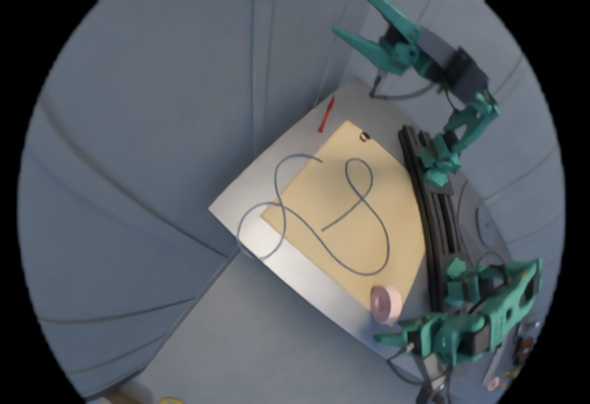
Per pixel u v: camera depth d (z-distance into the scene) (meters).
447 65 0.112
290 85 0.392
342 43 0.422
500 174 0.389
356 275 0.346
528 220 0.331
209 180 0.382
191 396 0.796
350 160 0.428
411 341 0.189
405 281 0.357
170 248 0.399
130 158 0.178
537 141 0.180
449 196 0.405
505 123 0.282
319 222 0.369
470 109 0.225
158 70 0.139
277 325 1.071
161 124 0.192
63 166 0.086
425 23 0.282
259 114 0.364
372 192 0.414
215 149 0.331
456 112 0.255
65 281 0.126
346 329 0.310
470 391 0.253
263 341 1.024
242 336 1.014
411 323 0.201
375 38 0.428
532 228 0.317
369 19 0.387
